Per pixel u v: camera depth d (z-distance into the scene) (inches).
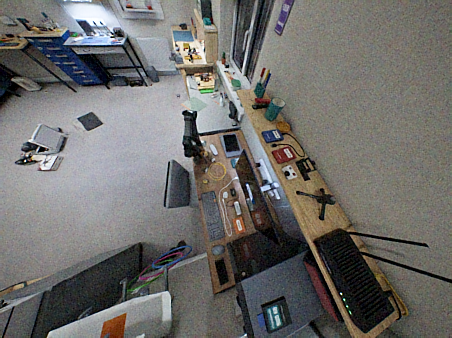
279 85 22.52
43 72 86.39
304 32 15.66
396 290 11.96
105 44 70.11
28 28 63.54
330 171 16.45
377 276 11.83
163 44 88.94
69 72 82.13
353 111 12.53
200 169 39.41
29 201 53.26
